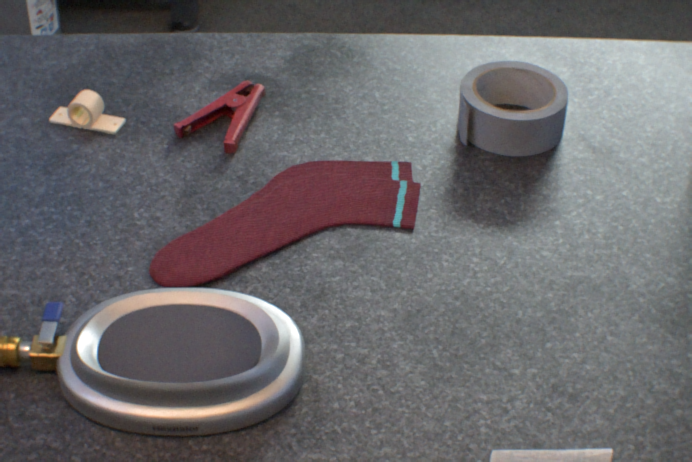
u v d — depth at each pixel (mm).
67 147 1155
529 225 1064
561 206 1086
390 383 913
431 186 1108
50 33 2498
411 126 1185
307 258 1028
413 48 1304
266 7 3331
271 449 861
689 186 1112
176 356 901
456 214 1076
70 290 993
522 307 981
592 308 980
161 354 902
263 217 1062
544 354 938
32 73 1264
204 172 1123
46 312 925
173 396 854
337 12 3309
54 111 1205
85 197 1093
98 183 1110
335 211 1072
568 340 950
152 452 857
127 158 1141
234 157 1142
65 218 1069
